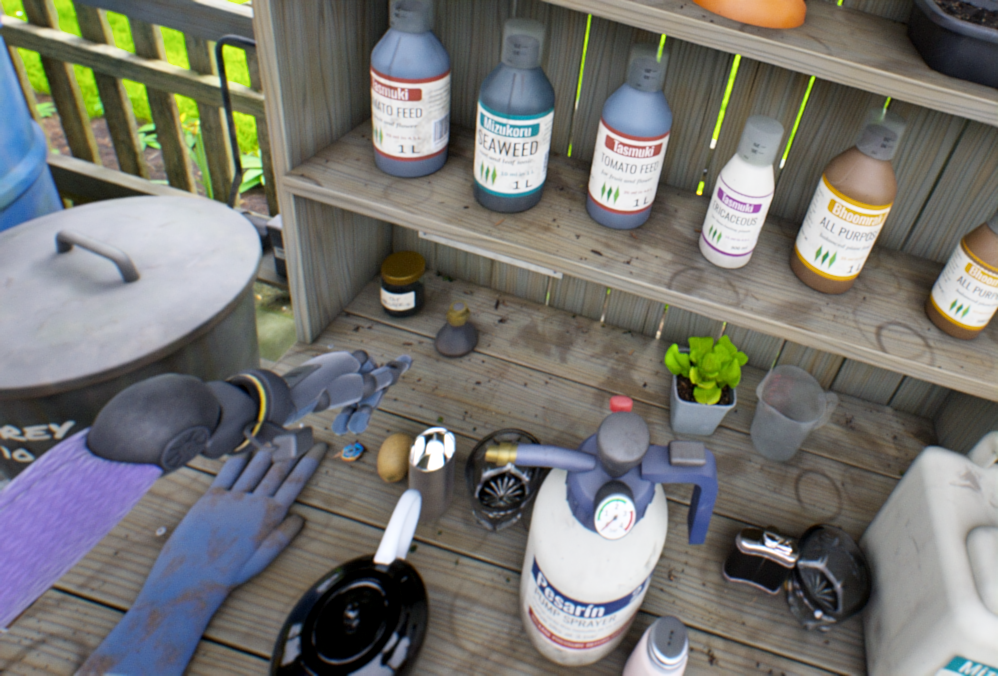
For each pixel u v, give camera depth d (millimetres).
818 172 785
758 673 610
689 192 827
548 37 764
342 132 759
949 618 511
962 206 772
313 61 671
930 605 541
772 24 537
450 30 784
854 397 952
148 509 618
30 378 732
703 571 683
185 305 854
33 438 790
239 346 976
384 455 678
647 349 944
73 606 542
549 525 532
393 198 679
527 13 754
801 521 758
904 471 855
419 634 508
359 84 767
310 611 494
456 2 764
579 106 802
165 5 1234
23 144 1101
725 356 825
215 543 591
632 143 657
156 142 2343
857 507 791
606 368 896
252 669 532
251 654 548
